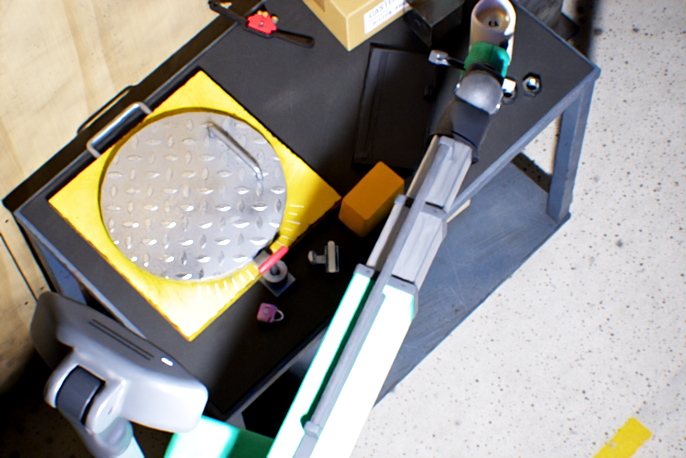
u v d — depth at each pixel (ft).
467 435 11.530
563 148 10.644
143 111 9.733
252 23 9.935
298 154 9.621
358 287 7.952
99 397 5.960
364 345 7.832
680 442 11.448
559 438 11.495
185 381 6.037
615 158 12.348
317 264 9.337
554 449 11.464
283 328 9.189
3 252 10.253
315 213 9.393
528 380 11.674
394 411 11.621
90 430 6.020
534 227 11.592
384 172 9.261
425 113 9.632
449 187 8.206
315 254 9.296
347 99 9.755
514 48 9.850
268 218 9.319
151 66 10.060
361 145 9.564
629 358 11.710
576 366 11.702
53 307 6.156
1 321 10.871
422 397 11.655
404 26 9.940
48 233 9.480
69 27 9.078
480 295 11.403
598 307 11.875
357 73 9.823
